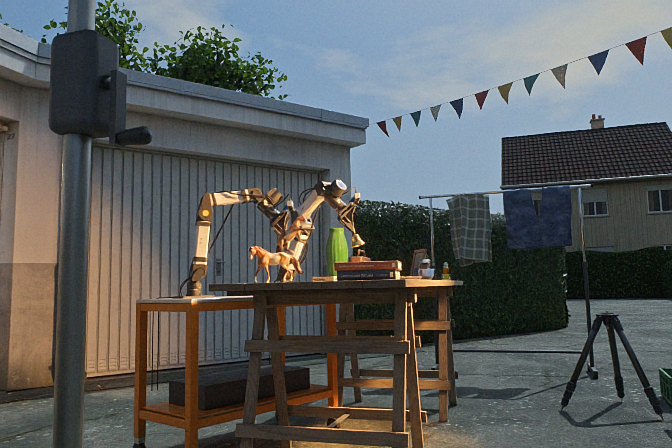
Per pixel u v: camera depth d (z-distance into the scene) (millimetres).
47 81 4543
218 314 5594
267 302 2413
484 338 7634
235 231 5800
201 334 5468
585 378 4319
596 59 4157
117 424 3158
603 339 7178
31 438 2899
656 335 7542
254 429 2189
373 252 6718
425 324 3238
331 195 2747
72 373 789
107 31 14536
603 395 3661
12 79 4484
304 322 6177
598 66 4142
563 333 8142
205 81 16633
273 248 6044
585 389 3879
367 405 3517
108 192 5093
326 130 6165
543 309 8648
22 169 4556
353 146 6600
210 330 5527
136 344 2555
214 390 2451
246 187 5944
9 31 4247
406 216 7159
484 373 4669
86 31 820
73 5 848
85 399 3920
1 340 4403
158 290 5267
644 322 9912
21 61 4374
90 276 4928
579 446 2540
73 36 823
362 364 5371
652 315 11821
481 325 7758
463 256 4799
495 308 7975
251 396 2256
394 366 2128
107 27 13746
